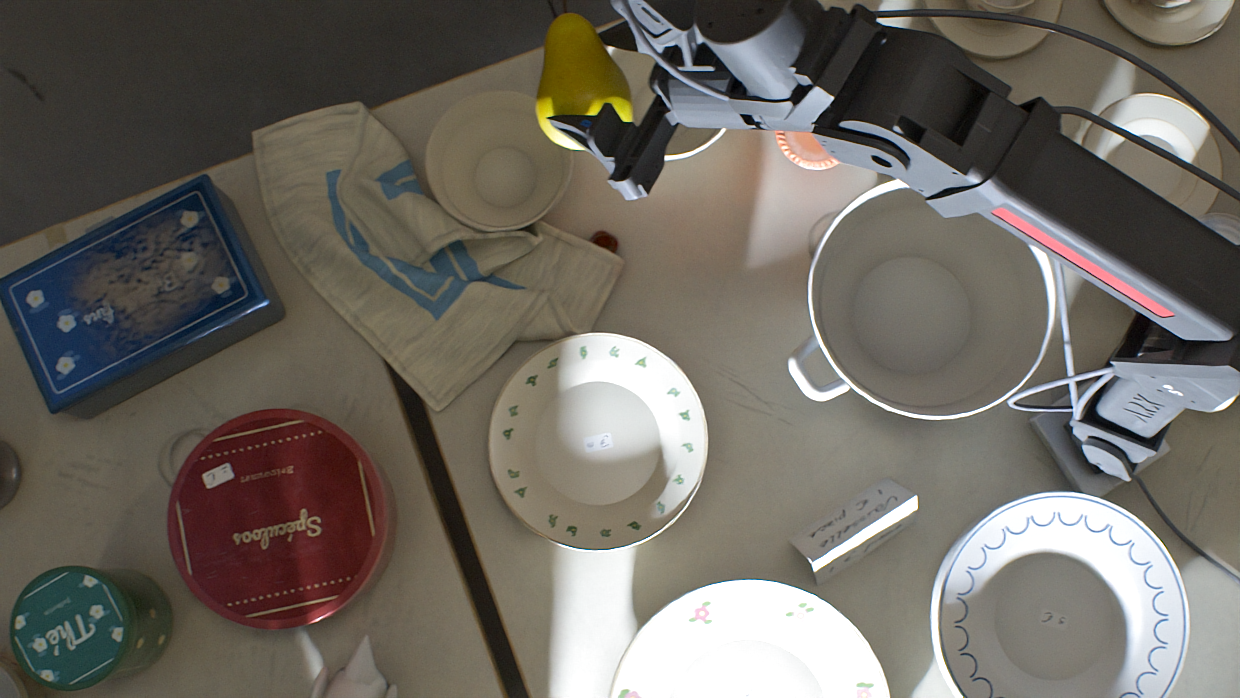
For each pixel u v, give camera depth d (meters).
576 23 0.915
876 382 1.182
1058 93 1.256
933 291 1.222
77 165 2.007
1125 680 1.133
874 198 1.152
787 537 1.197
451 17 2.041
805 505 1.201
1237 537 1.198
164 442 1.207
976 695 1.125
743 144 1.248
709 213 1.239
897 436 1.210
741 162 1.246
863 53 0.757
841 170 1.245
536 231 1.210
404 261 1.202
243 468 1.126
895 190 1.154
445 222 1.172
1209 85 1.258
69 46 2.033
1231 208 1.241
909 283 1.223
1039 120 0.730
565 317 1.197
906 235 1.209
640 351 1.180
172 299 1.149
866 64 0.762
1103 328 1.225
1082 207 0.736
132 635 1.080
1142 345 0.852
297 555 1.116
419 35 2.036
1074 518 1.149
